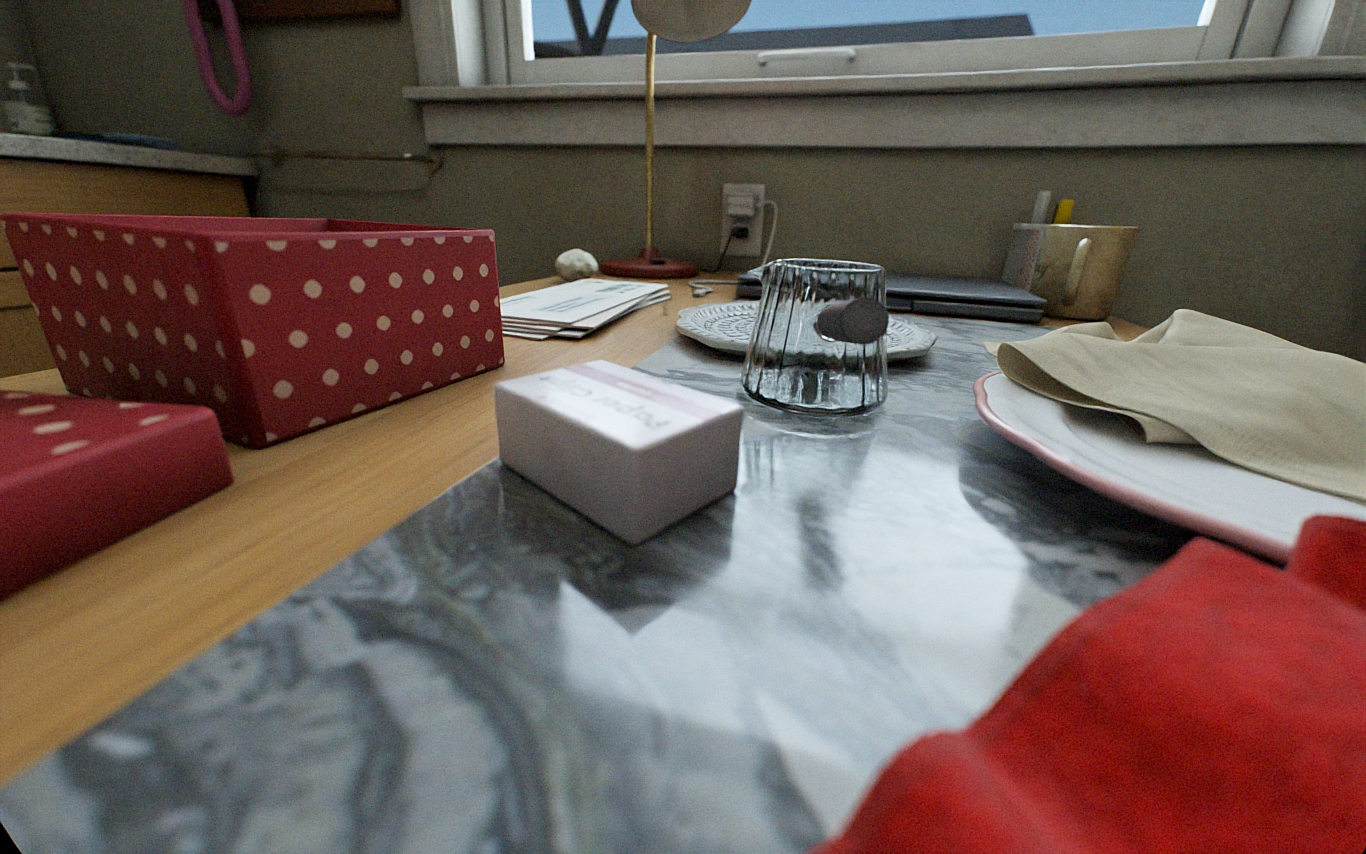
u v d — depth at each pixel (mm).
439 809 83
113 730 94
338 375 225
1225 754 82
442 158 1001
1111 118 691
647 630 120
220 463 173
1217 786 81
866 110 766
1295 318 714
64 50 1186
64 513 135
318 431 221
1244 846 76
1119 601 110
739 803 86
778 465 203
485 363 306
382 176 1052
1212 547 120
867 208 818
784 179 839
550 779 88
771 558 148
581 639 117
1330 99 632
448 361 280
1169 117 676
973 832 72
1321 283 695
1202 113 666
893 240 821
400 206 1062
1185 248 722
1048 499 186
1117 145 699
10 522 125
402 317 249
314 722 96
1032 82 686
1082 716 93
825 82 752
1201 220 709
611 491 149
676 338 399
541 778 88
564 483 166
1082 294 554
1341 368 235
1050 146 719
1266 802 77
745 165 850
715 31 632
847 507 175
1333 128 638
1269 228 693
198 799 84
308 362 213
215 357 193
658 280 747
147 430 153
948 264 810
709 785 88
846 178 813
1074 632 104
